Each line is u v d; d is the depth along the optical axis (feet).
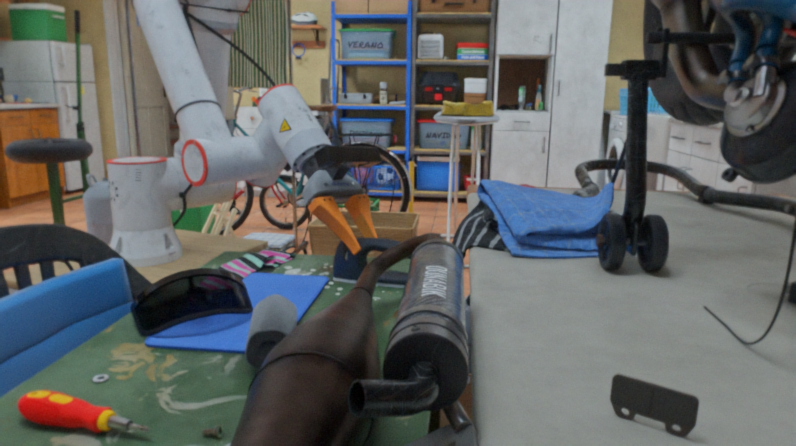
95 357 2.090
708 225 3.521
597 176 17.944
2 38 16.731
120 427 1.595
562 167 16.687
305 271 3.140
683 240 3.140
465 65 16.695
